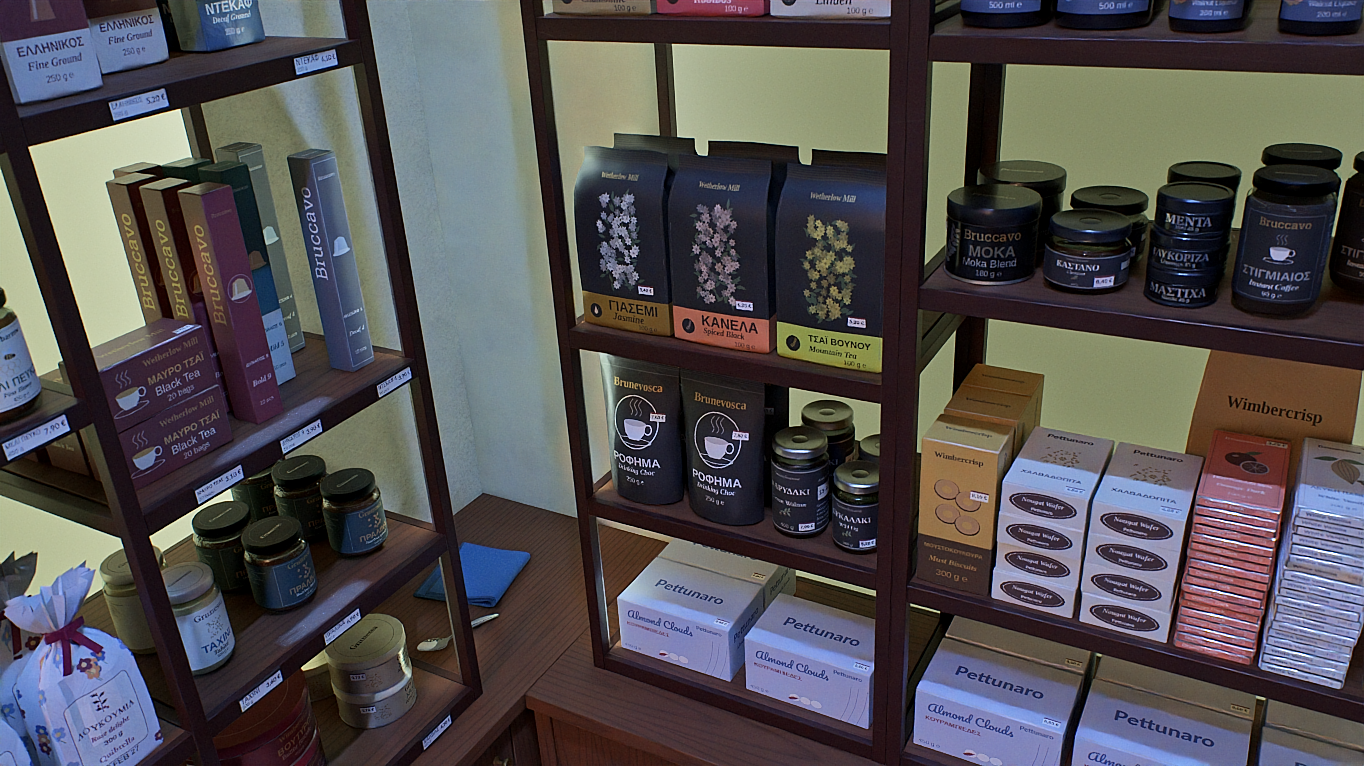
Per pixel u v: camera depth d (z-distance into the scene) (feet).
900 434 4.248
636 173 4.537
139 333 3.911
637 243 4.598
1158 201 3.616
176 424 3.917
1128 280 3.915
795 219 4.193
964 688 4.835
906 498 4.353
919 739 4.957
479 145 6.196
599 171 4.620
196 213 3.904
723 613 5.407
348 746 5.176
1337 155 3.590
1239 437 4.168
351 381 4.556
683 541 5.990
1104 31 3.467
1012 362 5.039
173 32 4.158
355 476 4.940
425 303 6.572
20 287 4.342
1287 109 4.102
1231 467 3.979
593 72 5.638
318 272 4.484
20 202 3.166
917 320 4.024
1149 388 4.777
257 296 4.388
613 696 5.502
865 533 4.652
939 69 4.668
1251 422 4.241
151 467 3.862
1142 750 4.453
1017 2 3.564
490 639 5.961
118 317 4.729
